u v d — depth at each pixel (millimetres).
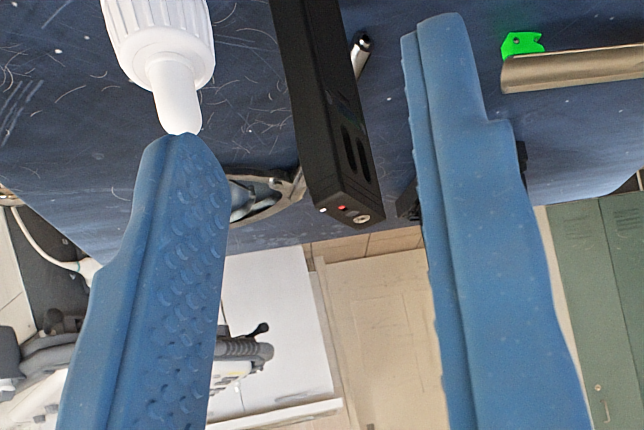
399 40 311
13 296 1100
